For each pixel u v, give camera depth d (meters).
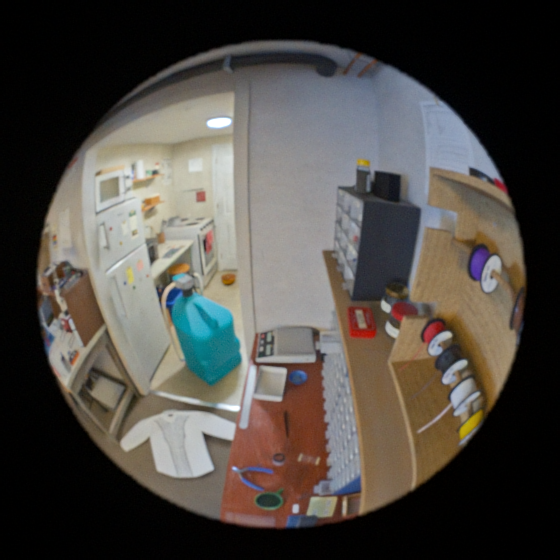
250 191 0.889
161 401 1.634
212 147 2.925
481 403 0.196
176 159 3.011
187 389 1.796
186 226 2.947
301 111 0.721
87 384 1.443
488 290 0.204
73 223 0.954
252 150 0.810
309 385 0.897
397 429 0.284
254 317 1.165
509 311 0.183
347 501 0.411
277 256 1.012
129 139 1.597
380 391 0.362
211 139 2.873
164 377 1.880
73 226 0.963
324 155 0.805
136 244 1.625
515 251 0.161
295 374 0.942
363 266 0.576
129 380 1.513
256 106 0.717
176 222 2.972
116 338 1.353
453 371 0.255
